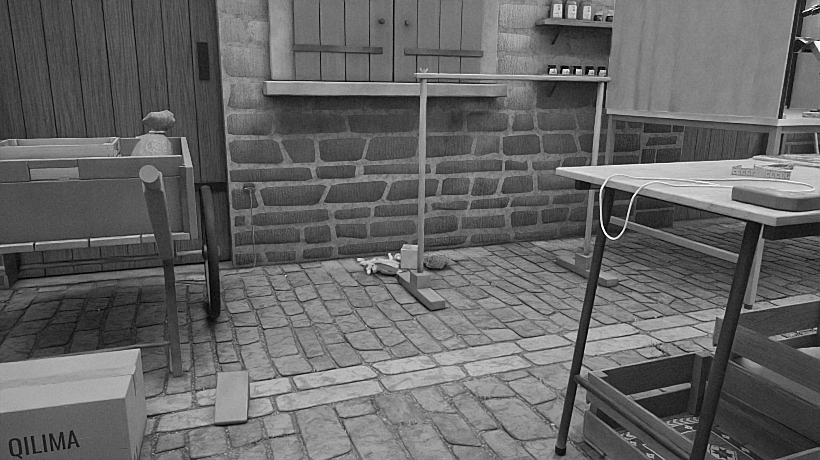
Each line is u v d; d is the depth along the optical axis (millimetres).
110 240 1718
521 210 3662
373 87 3027
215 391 1862
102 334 2278
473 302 2665
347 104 3123
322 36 2923
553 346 2217
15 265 2151
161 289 2776
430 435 1640
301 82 2895
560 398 1853
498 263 3254
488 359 2111
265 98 2968
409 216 3399
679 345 2238
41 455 1363
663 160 3973
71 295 2685
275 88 2856
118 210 1727
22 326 2341
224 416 1682
